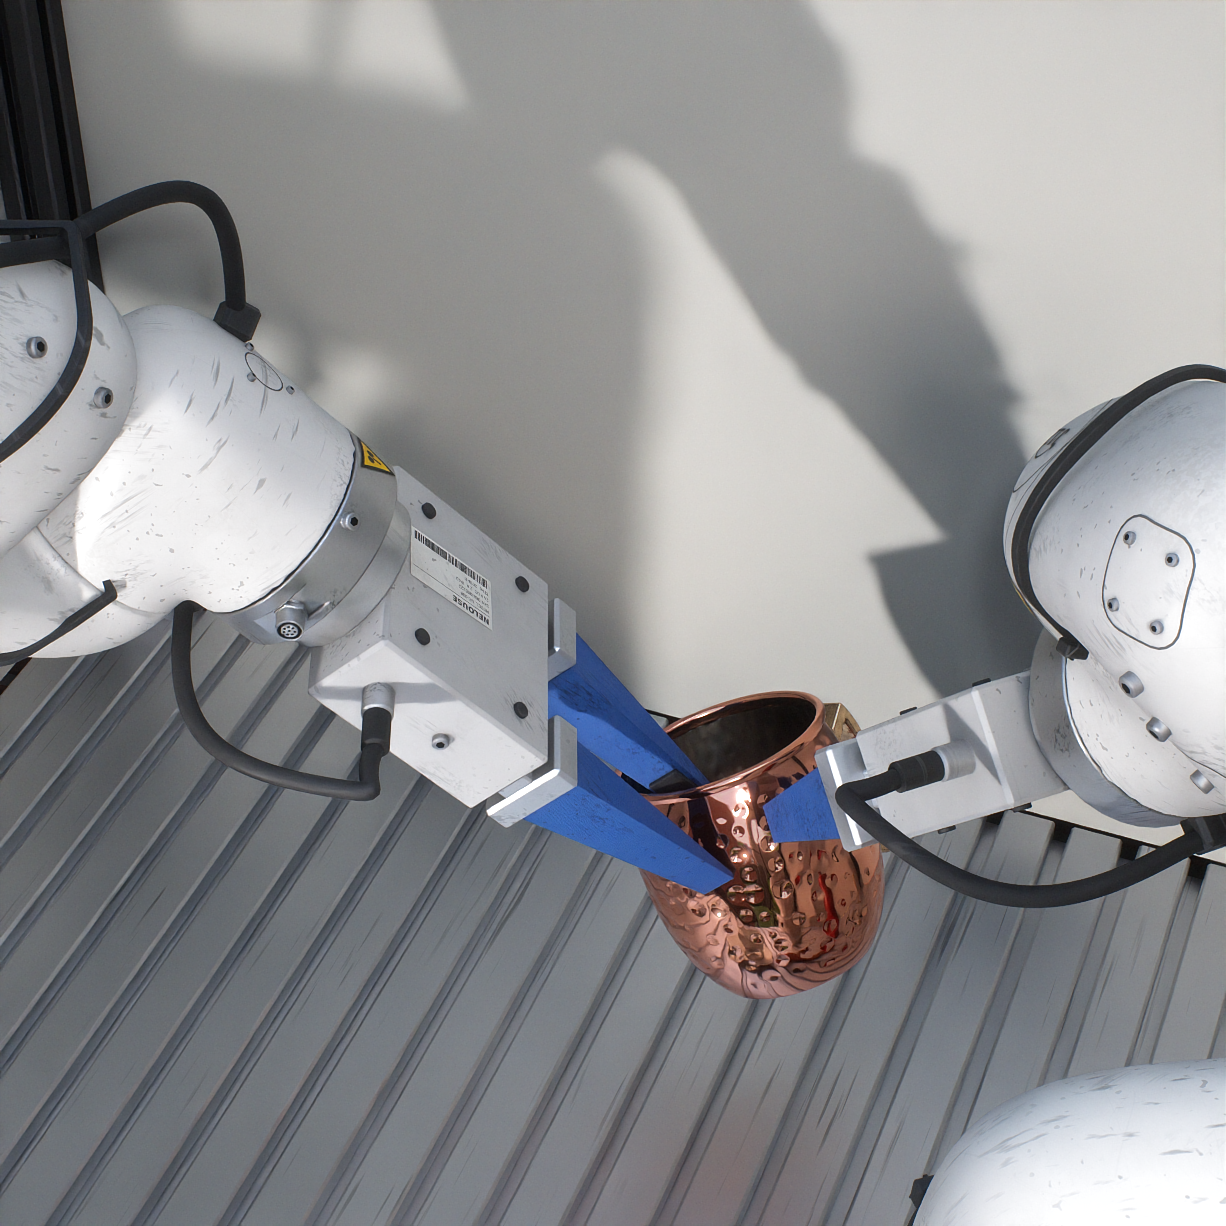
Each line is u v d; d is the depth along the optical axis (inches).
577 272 43.82
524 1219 40.72
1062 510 24.62
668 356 44.22
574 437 46.20
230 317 32.34
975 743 30.01
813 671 47.59
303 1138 41.94
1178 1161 17.86
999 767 29.72
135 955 45.01
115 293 48.27
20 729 49.49
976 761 30.09
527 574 36.51
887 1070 43.65
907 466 43.76
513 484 47.49
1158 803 28.32
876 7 38.51
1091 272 39.99
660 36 40.26
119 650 51.25
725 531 46.24
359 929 45.50
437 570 34.57
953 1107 42.87
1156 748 27.38
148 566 31.88
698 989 44.49
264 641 33.30
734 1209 40.87
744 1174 41.40
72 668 50.88
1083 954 45.10
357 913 45.80
